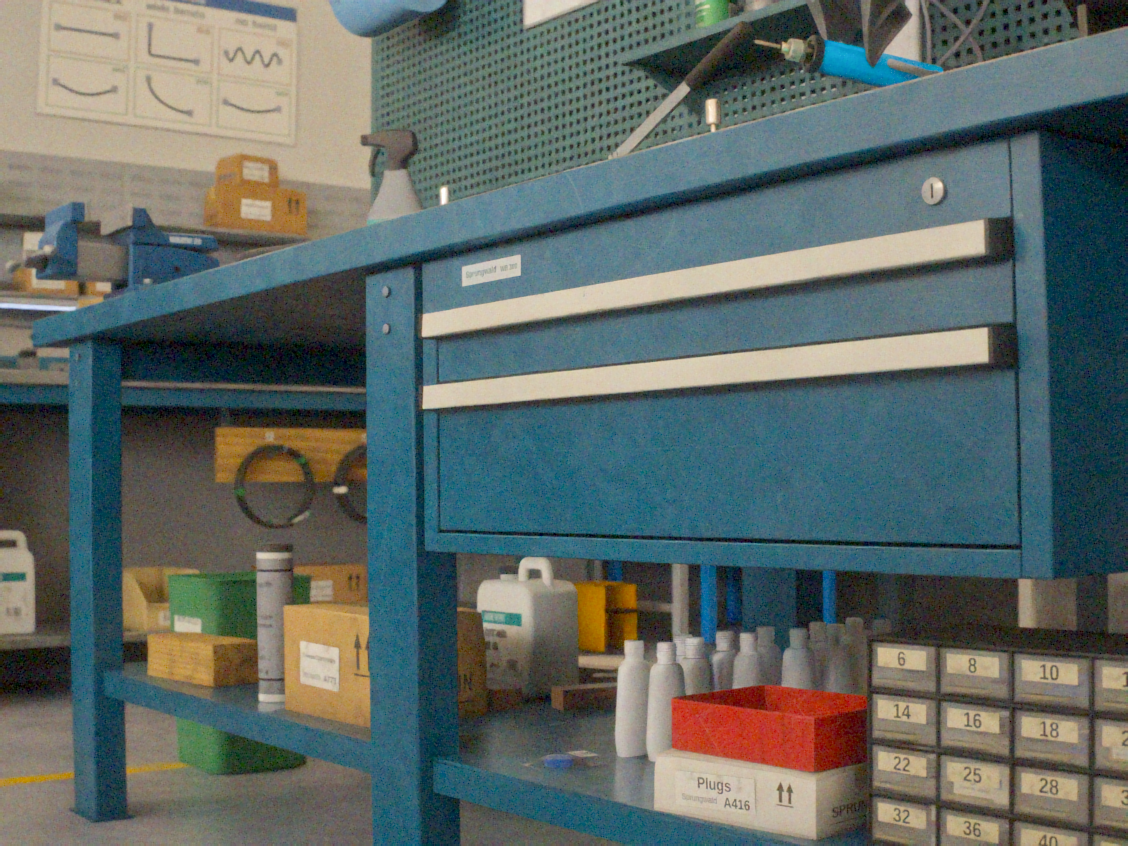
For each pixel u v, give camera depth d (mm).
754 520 1363
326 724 2057
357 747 1943
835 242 1287
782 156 1296
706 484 1413
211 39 5005
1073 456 1134
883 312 1248
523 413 1639
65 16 4700
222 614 3076
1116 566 1165
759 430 1360
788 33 2193
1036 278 1126
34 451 4610
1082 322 1148
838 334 1287
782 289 1339
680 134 2474
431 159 3101
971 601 5495
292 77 5185
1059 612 5193
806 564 1309
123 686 2570
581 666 2443
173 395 4285
